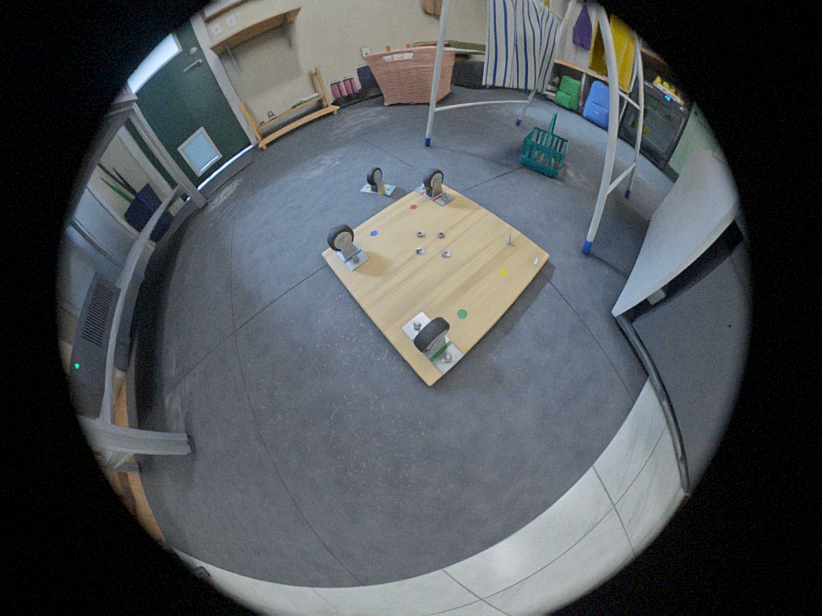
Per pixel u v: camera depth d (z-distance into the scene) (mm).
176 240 720
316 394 293
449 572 119
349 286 347
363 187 504
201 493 179
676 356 122
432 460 231
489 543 143
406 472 227
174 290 500
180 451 189
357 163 583
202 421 274
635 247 320
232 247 507
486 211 384
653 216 309
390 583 111
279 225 498
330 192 524
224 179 904
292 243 452
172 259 626
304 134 909
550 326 289
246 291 412
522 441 221
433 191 400
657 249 189
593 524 97
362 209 465
